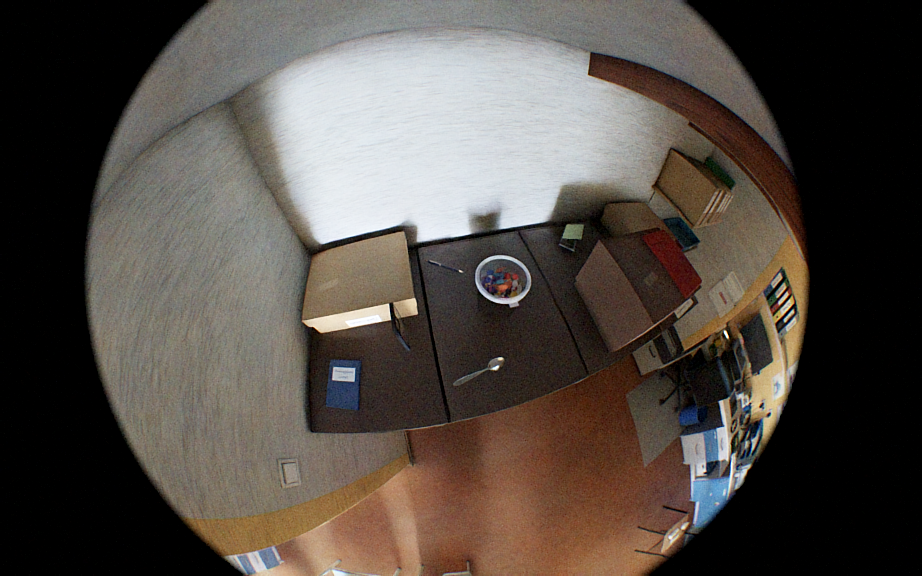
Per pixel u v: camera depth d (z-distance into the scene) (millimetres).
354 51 309
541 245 834
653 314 385
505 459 1294
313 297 612
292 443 373
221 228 321
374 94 417
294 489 275
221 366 259
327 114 422
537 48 351
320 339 641
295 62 275
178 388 130
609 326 542
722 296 722
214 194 289
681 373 1367
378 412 508
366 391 544
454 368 580
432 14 197
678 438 935
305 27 117
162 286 147
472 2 141
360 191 638
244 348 346
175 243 183
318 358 601
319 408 504
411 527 927
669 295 407
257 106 319
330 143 489
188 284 215
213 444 147
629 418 1286
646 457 973
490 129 557
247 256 416
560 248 820
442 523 959
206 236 272
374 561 617
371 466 730
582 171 719
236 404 259
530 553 644
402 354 610
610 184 788
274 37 99
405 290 612
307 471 363
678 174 615
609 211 824
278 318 511
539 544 700
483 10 174
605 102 477
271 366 423
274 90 309
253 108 317
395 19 202
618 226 788
